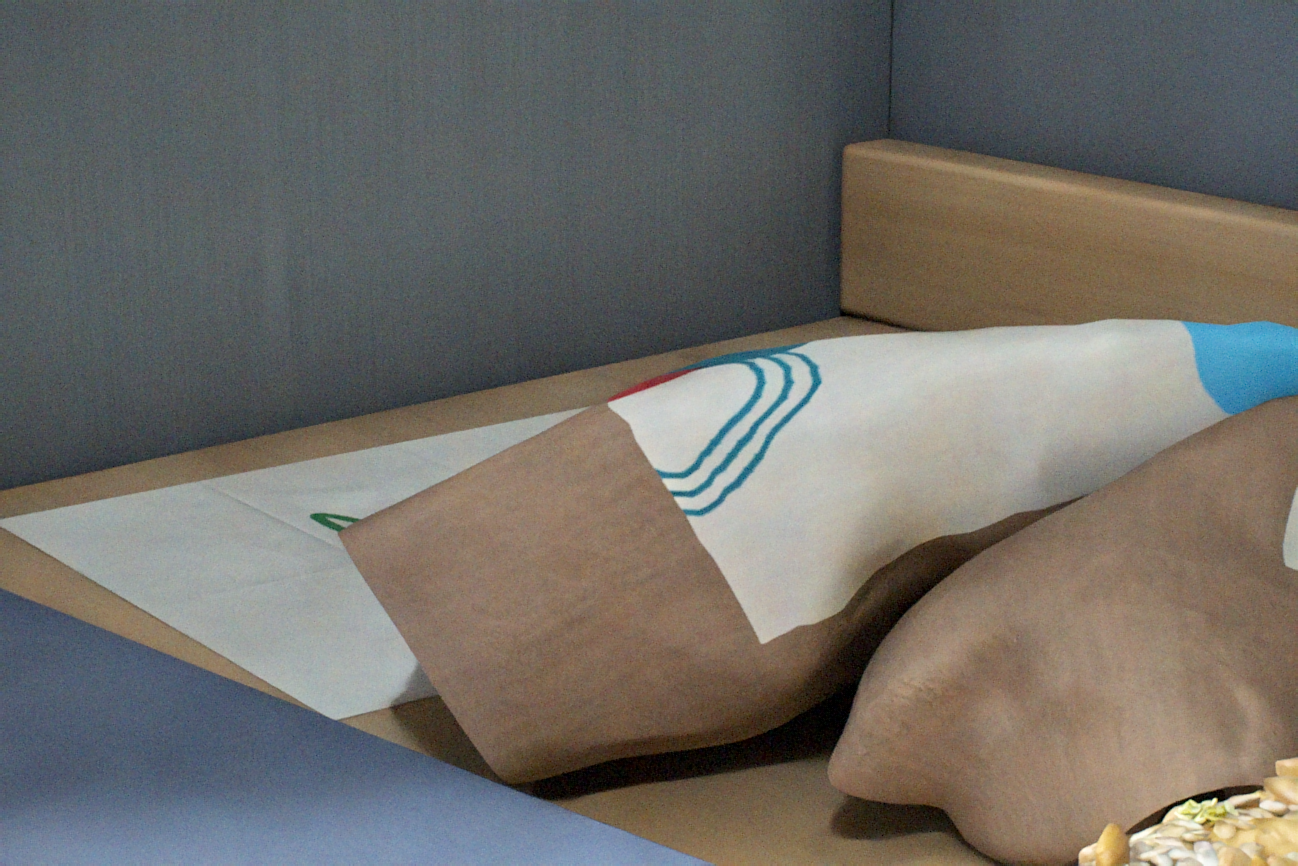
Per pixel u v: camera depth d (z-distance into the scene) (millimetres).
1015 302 612
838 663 363
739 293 638
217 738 349
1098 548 321
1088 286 594
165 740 348
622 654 354
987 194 610
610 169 600
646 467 350
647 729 361
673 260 621
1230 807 219
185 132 524
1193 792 296
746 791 372
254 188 538
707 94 614
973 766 343
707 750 387
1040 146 621
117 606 447
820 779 376
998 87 626
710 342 636
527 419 562
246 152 535
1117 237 584
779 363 352
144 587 455
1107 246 587
